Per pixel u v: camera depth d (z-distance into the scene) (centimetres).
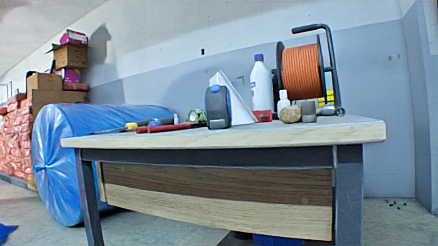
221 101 33.9
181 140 31.2
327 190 29.0
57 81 291.8
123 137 37.2
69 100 305.5
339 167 23.5
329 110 52.4
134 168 46.8
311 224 30.0
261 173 33.6
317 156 24.9
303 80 68.3
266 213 33.3
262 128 25.9
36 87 267.9
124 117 187.6
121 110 193.7
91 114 164.0
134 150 39.1
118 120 179.6
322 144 22.6
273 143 25.1
